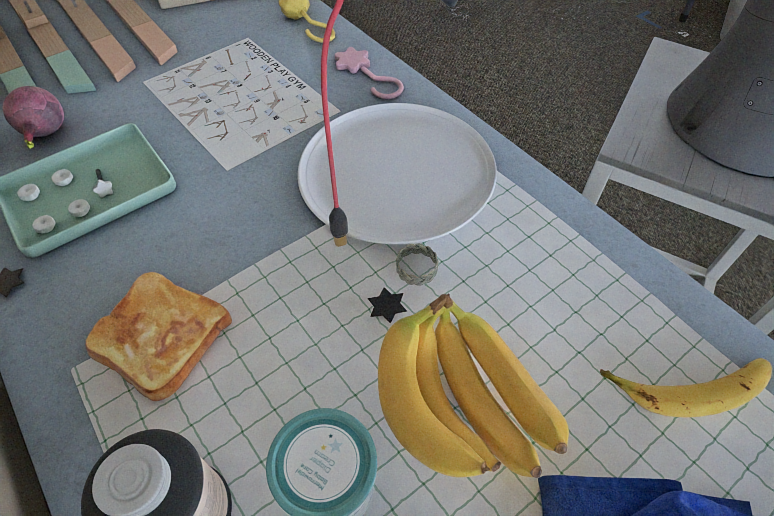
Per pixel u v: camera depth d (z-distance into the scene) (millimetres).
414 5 2427
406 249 634
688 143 801
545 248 656
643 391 524
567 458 505
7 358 563
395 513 474
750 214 736
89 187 711
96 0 1013
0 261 640
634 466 500
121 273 631
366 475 421
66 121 797
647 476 495
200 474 399
